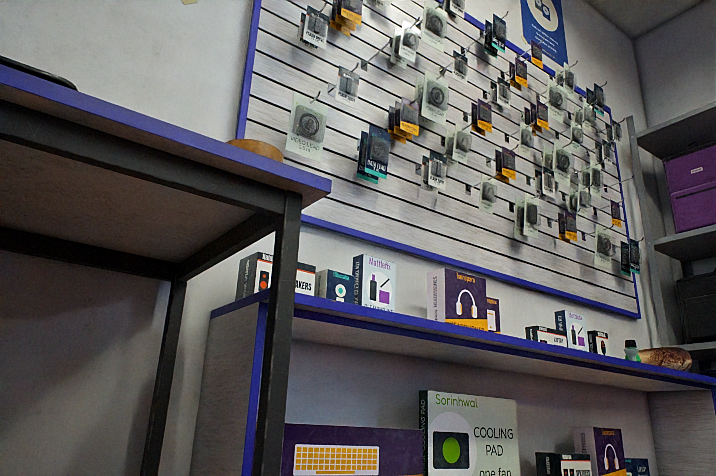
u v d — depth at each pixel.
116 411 1.077
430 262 1.725
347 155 1.602
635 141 2.698
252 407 0.975
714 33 2.879
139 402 1.107
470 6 2.270
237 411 1.005
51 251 1.023
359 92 1.703
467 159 1.947
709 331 2.280
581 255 2.242
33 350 1.020
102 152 0.639
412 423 1.503
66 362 1.048
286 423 1.156
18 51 1.144
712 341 2.277
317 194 0.795
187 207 0.863
